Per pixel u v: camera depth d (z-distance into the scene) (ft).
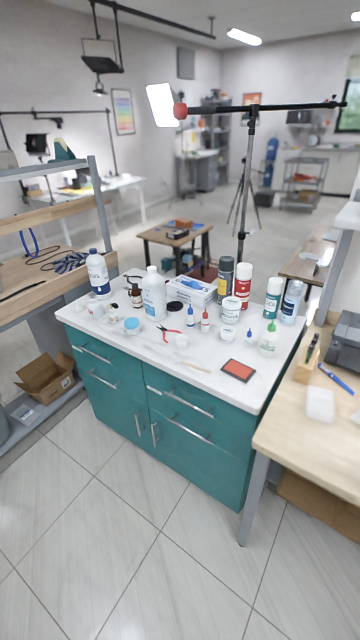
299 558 4.073
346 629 3.521
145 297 3.759
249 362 3.212
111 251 5.490
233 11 13.283
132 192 18.191
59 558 4.159
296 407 2.708
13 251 13.162
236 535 4.309
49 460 5.346
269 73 20.355
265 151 22.937
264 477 2.903
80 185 13.114
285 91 20.354
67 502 4.753
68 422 5.993
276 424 2.568
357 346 2.985
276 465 4.481
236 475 3.724
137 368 3.766
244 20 14.663
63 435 5.751
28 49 11.362
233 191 22.962
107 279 4.322
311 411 2.667
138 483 4.956
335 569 3.968
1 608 3.767
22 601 3.812
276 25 15.788
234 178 25.367
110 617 3.661
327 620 3.584
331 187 20.031
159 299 3.733
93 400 5.317
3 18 10.469
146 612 3.685
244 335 3.603
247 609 3.678
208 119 22.520
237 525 4.411
